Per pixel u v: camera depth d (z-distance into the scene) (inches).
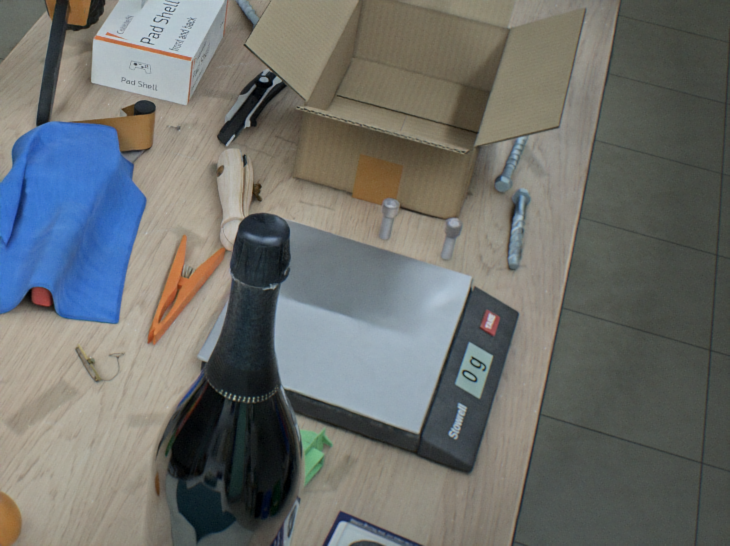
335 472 48.17
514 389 51.83
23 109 64.25
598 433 96.29
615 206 117.08
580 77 69.34
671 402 99.05
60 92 65.52
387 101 66.07
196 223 58.50
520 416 50.75
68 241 54.35
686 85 132.92
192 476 38.09
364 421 48.83
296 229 56.31
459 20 65.79
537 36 62.75
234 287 35.71
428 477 48.20
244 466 37.62
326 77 62.35
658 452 95.14
